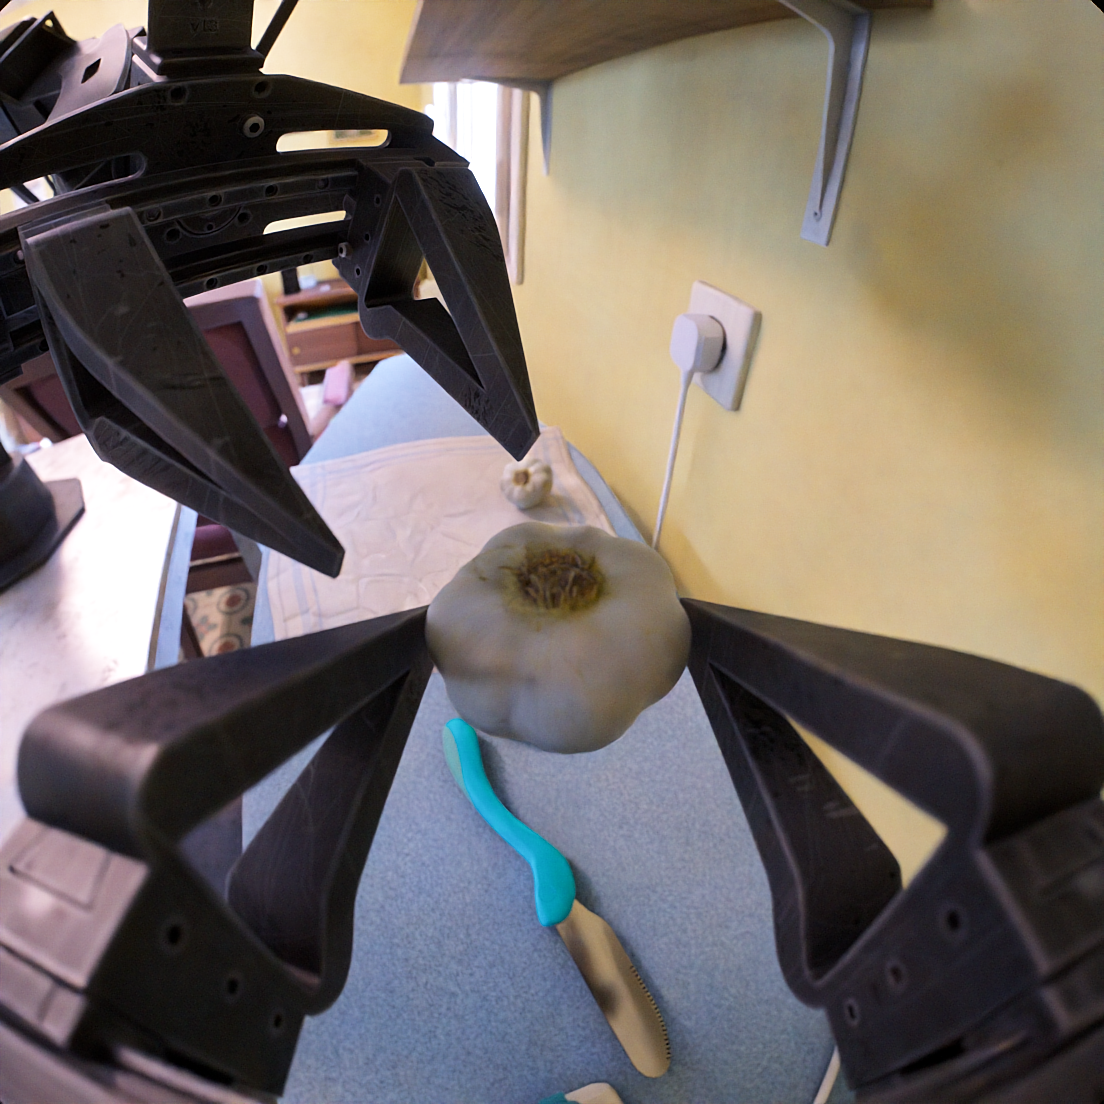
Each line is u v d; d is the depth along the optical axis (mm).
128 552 378
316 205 126
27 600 324
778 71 200
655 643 82
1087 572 130
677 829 259
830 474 269
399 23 1565
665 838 255
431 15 222
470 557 411
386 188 104
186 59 62
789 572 321
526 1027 180
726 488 377
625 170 399
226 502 77
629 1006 182
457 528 436
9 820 191
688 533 447
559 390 723
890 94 147
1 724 236
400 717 84
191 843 659
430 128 128
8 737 231
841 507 265
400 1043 168
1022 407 147
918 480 209
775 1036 171
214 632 1364
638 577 90
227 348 689
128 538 391
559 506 464
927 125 139
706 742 300
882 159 169
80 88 71
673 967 203
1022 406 147
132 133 65
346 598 370
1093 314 106
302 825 63
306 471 489
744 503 358
